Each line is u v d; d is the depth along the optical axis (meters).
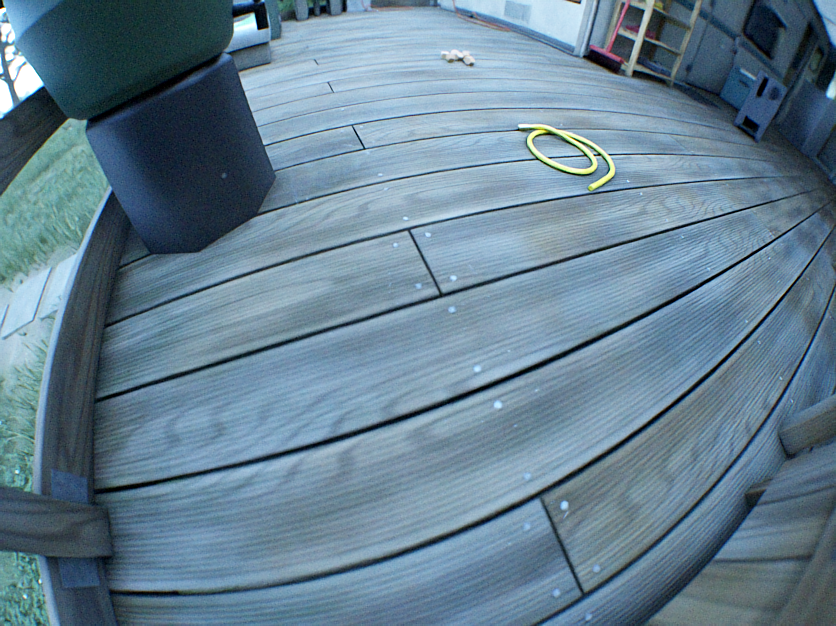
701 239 0.585
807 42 1.329
